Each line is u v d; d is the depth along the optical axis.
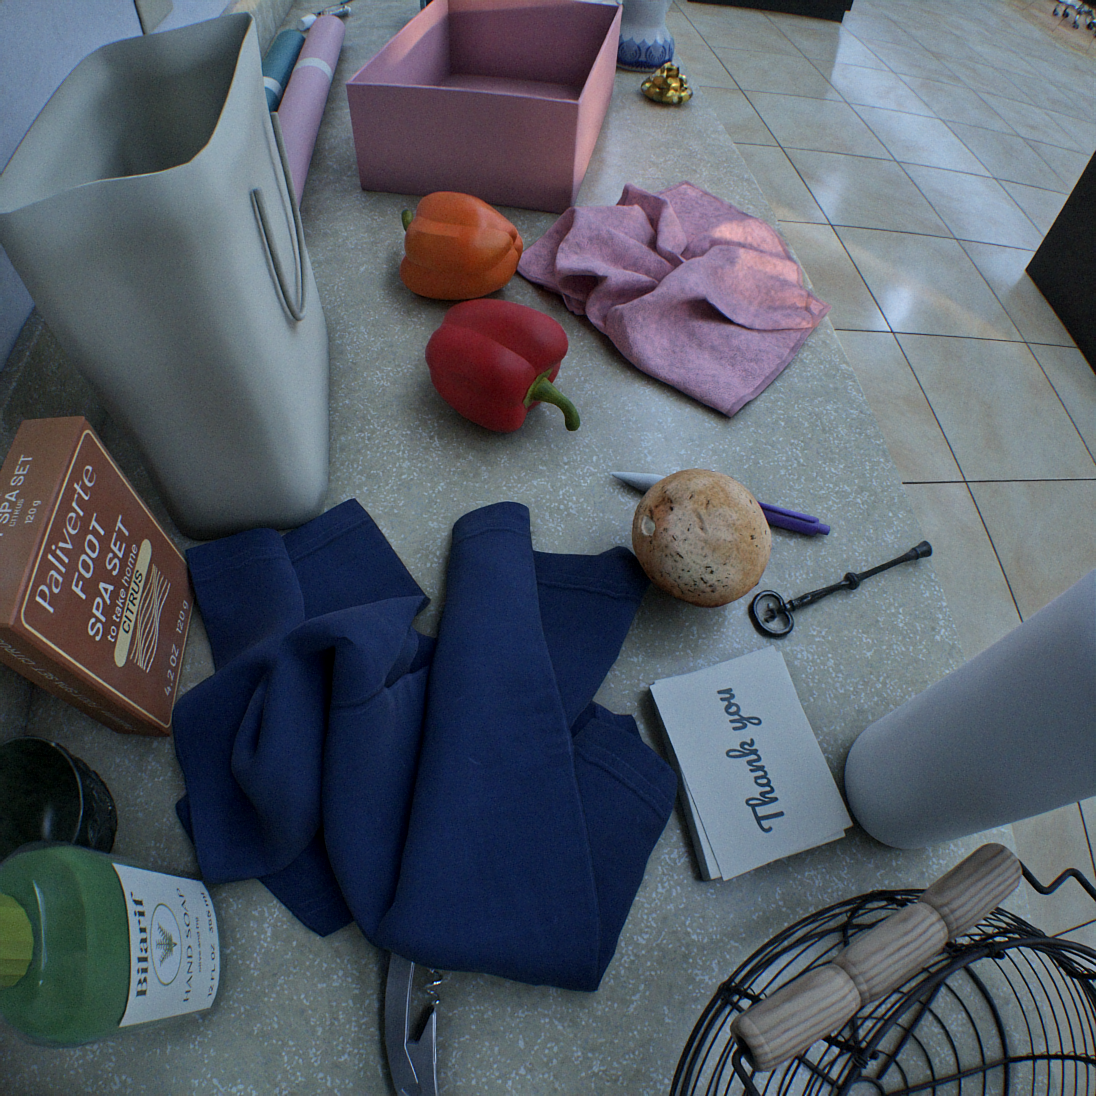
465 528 0.397
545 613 0.381
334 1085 0.265
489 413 0.424
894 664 0.374
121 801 0.329
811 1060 0.268
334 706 0.299
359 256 0.551
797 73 2.799
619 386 0.477
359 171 0.587
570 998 0.289
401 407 0.465
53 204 0.215
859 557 0.410
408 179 0.585
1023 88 3.132
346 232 0.570
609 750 0.323
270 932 0.301
